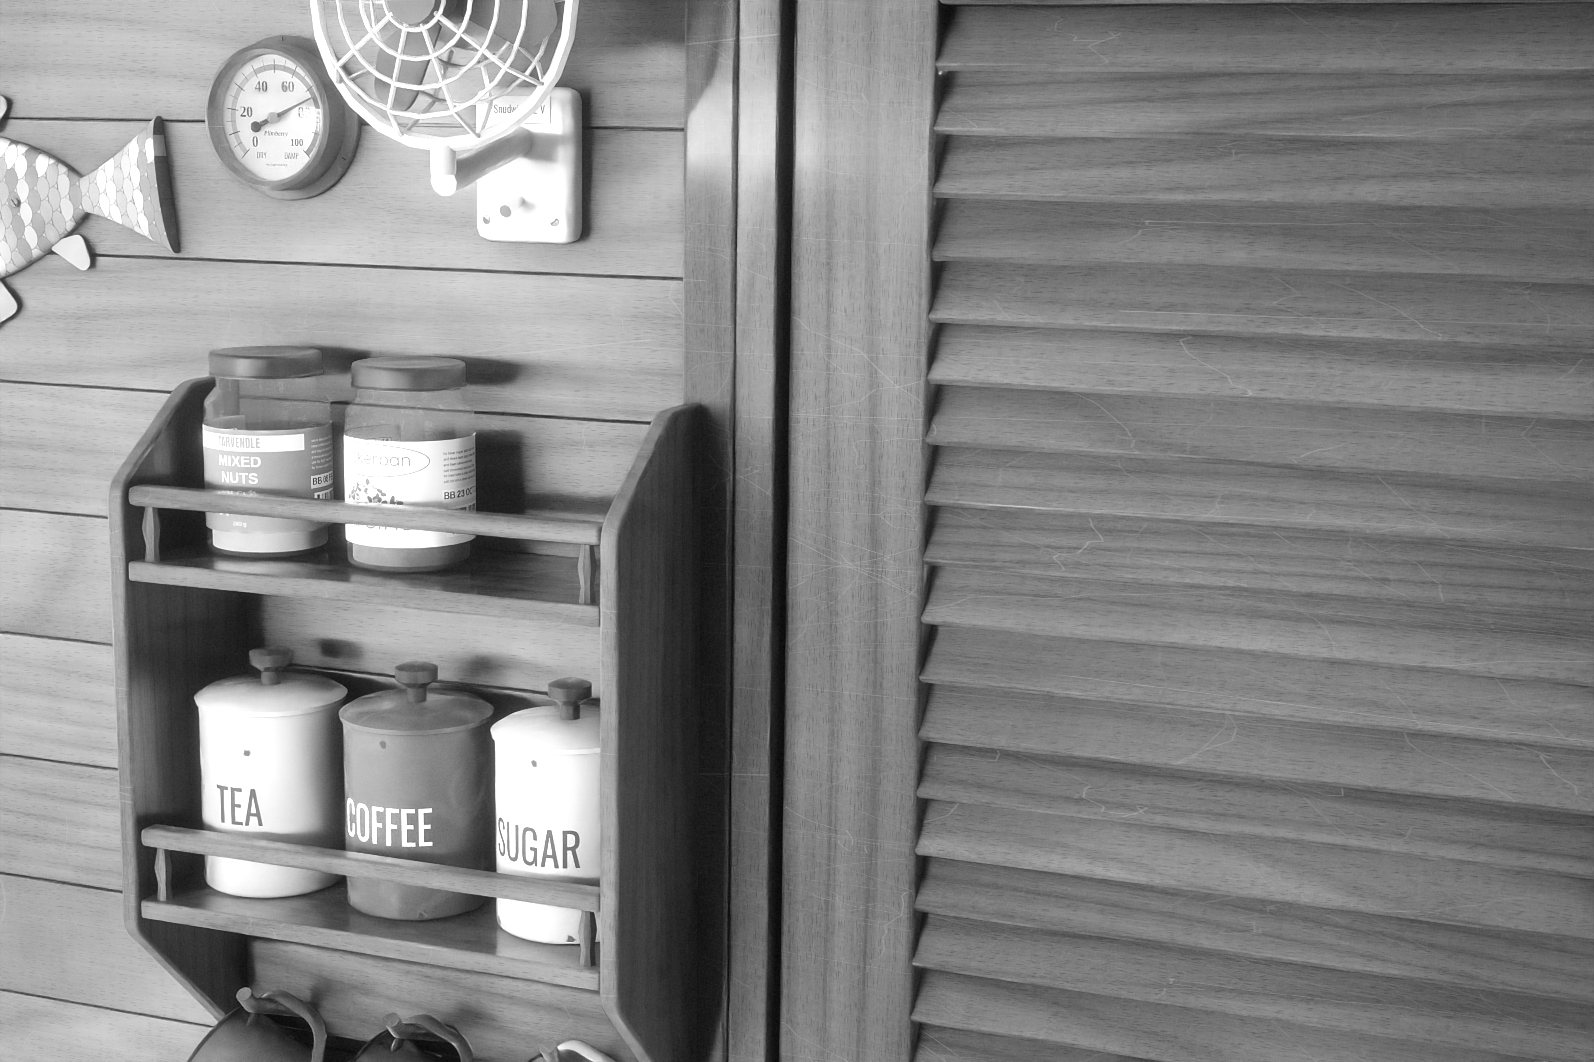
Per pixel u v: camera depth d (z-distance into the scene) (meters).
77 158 1.497
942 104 1.300
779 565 1.371
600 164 1.366
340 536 1.473
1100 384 1.285
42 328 1.529
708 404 1.356
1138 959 1.345
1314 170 1.235
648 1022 1.353
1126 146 1.277
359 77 1.414
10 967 1.629
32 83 1.500
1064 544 1.317
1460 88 1.208
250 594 1.505
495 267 1.402
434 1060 1.462
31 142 1.508
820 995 1.407
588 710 1.394
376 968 1.498
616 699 1.276
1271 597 1.289
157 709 1.422
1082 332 1.304
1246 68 1.229
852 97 1.307
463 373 1.367
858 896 1.387
